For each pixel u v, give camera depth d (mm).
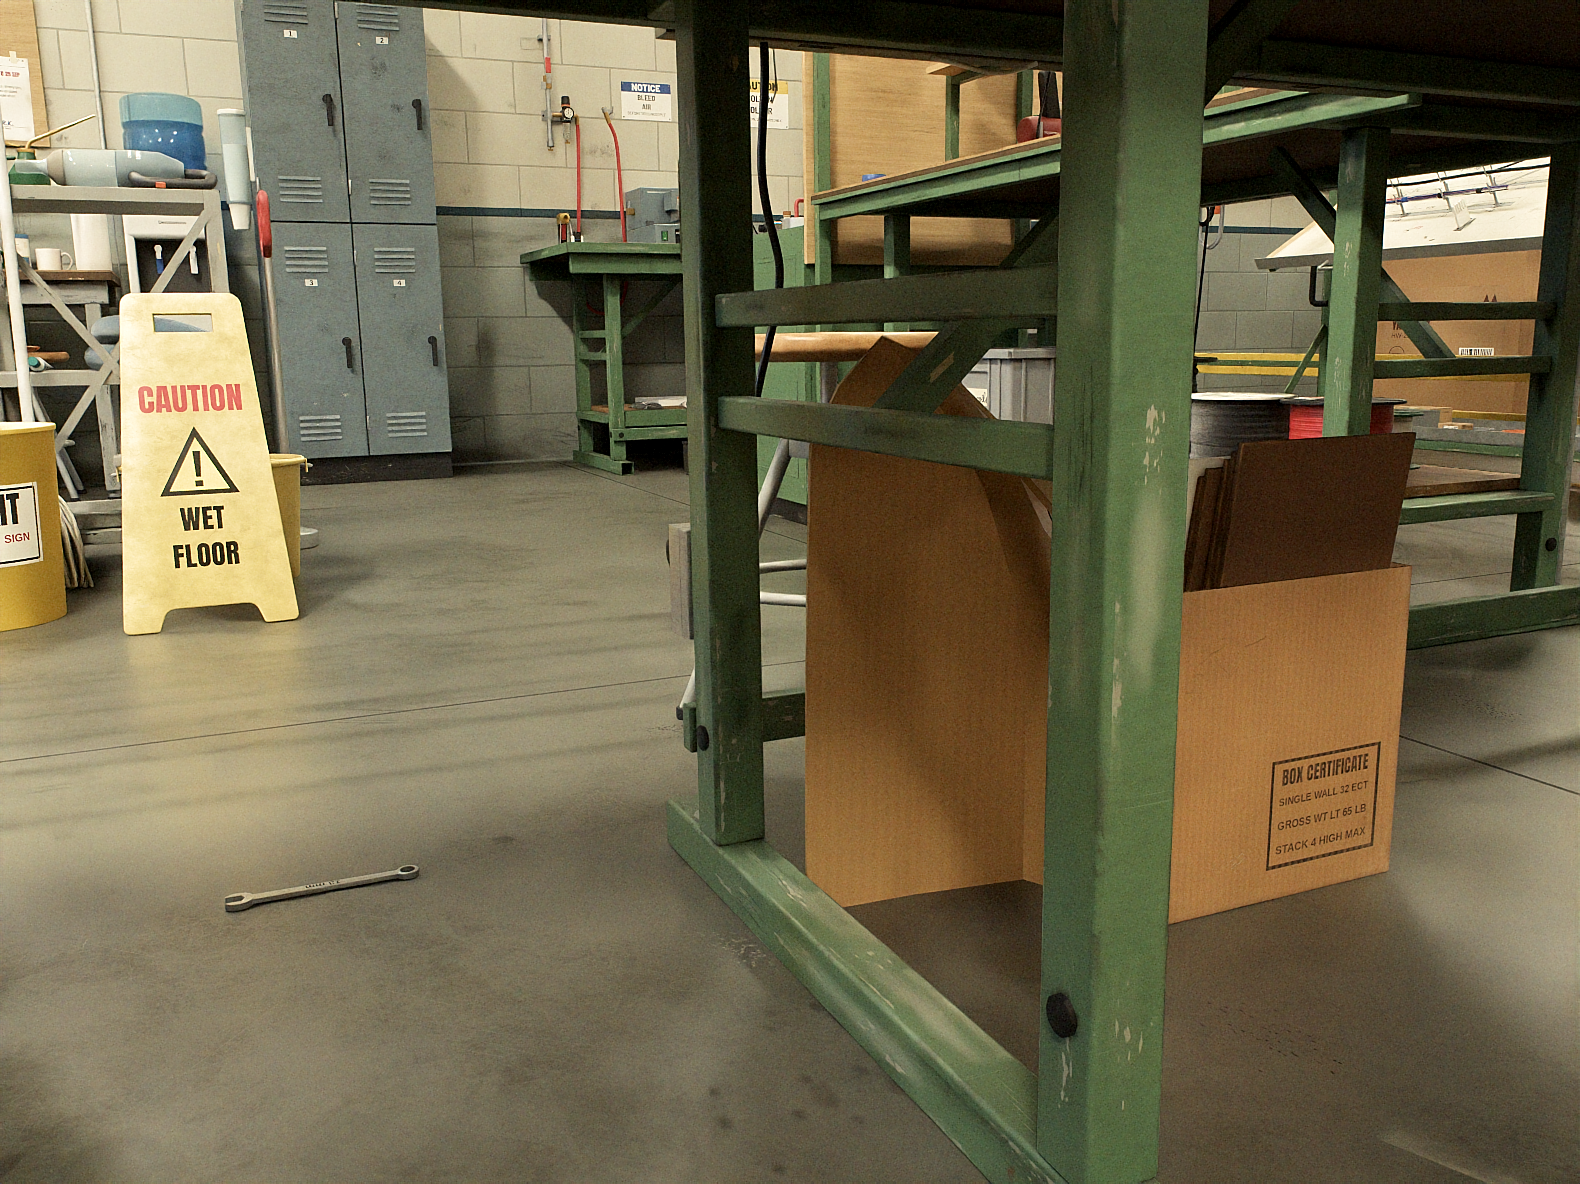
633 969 1084
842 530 1117
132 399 2393
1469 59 1613
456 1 1123
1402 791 1472
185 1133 868
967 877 1234
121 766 1628
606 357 5003
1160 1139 846
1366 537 1166
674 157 5616
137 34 4728
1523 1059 932
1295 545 1133
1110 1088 701
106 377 2925
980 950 1108
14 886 1270
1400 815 1400
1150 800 677
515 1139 856
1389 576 1187
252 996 1049
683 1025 995
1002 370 2918
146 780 1574
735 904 1178
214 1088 920
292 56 4510
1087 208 628
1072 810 686
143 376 2404
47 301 4237
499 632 2341
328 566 3059
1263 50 1482
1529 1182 798
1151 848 683
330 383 4742
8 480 2378
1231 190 2928
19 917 1201
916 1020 901
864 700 1161
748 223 1119
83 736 1755
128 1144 857
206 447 2434
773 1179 812
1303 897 1202
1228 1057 940
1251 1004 1013
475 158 5281
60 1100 909
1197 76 612
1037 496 1085
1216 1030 976
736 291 1125
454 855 1330
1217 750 1136
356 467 4857
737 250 1119
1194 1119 867
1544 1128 851
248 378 2475
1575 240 2105
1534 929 1131
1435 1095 890
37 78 4614
